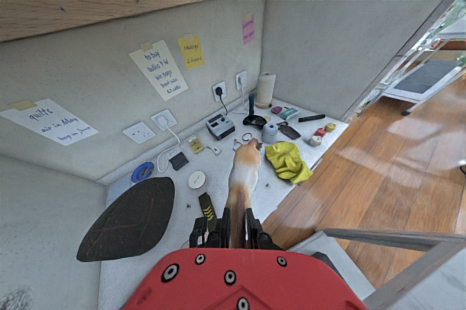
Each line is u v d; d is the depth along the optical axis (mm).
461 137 1160
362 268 742
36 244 253
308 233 894
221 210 359
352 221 895
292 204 1038
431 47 2108
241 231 110
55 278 247
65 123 329
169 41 366
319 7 373
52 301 228
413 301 227
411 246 366
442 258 260
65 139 347
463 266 243
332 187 1071
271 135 449
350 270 657
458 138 1159
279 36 510
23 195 281
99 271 313
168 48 374
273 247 77
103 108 360
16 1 201
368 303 253
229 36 470
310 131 502
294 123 551
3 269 207
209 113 640
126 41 312
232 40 487
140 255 303
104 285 293
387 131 1348
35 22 220
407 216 860
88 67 298
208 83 532
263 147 490
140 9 286
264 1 476
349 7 330
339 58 403
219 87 563
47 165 356
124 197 301
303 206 1014
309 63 480
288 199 1070
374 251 779
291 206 1030
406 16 276
